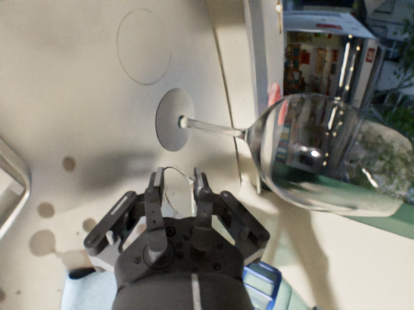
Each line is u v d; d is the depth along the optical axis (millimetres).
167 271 75
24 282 65
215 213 142
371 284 221
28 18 51
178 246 90
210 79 235
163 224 96
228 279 58
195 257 85
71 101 89
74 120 94
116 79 117
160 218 100
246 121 332
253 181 470
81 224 109
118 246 88
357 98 2691
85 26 82
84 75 93
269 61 336
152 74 147
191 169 242
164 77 161
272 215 409
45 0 55
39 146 75
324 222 349
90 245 75
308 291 271
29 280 69
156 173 157
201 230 93
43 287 78
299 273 301
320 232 338
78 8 74
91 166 113
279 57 434
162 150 183
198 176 162
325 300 246
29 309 66
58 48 72
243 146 391
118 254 83
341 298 234
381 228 272
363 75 2338
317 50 4563
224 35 230
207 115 249
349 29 2245
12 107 56
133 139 146
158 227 93
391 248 239
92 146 111
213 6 204
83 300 107
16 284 60
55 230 89
